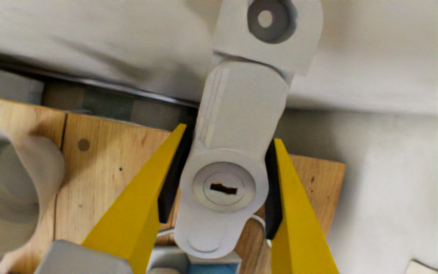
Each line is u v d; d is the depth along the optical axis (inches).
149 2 6.86
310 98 17.11
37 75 37.13
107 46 13.38
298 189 2.38
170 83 25.18
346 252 16.12
